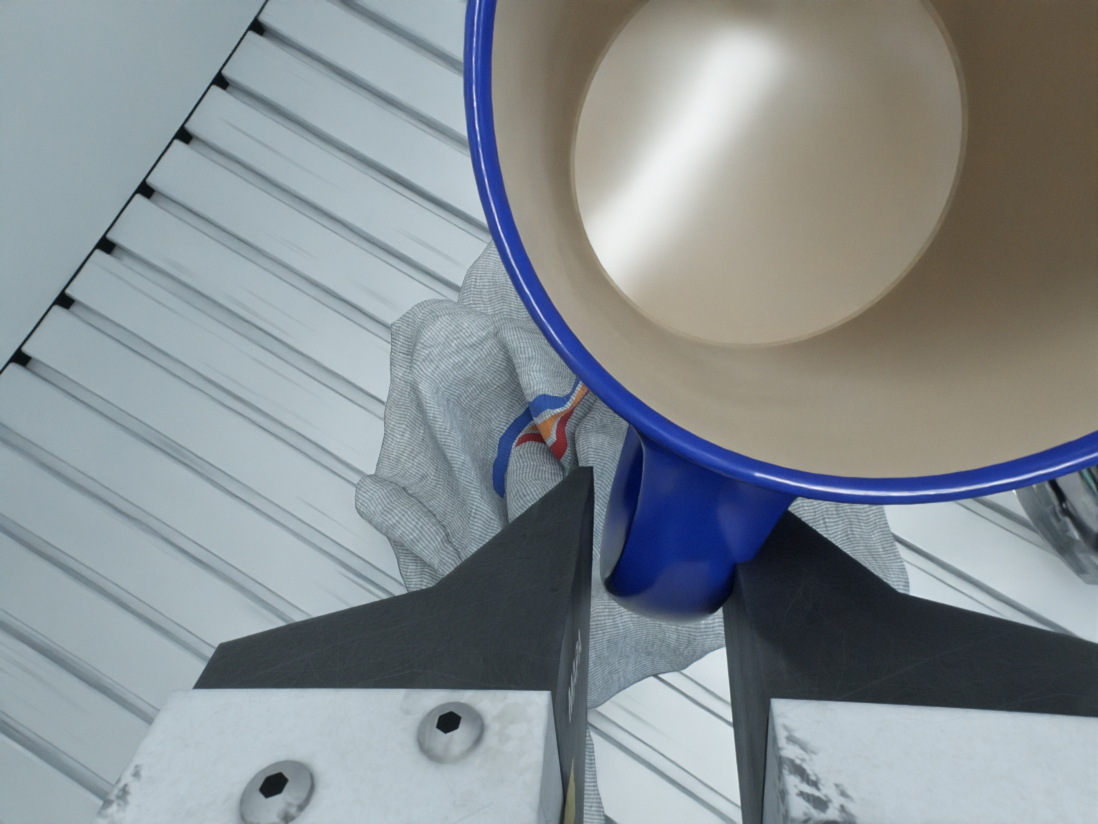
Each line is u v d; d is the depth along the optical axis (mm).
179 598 488
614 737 470
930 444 93
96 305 522
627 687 455
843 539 459
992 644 84
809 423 108
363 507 462
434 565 449
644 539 103
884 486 84
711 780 452
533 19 97
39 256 497
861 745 72
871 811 67
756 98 161
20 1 415
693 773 453
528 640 88
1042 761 70
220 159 546
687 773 464
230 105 538
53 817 473
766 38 159
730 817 459
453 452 450
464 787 71
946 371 116
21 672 487
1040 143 134
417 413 491
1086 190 118
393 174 525
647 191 167
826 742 72
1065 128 127
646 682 462
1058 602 455
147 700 480
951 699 78
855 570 99
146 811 73
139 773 76
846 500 84
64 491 503
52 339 520
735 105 162
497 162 81
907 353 132
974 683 79
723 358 158
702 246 169
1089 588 455
